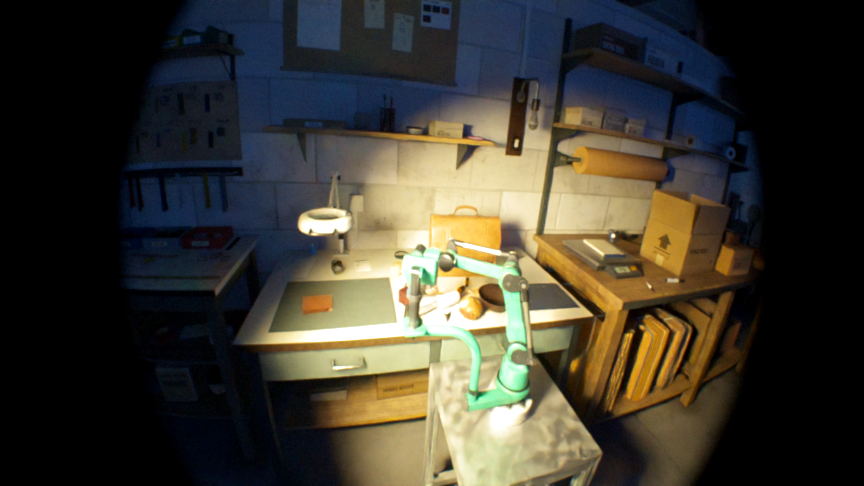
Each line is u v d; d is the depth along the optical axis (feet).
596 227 6.878
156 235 4.224
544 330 4.179
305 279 4.404
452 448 2.671
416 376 5.144
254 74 4.320
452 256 2.900
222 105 4.278
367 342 3.407
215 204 4.718
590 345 5.194
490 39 5.064
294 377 3.416
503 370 2.905
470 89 5.243
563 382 4.653
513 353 2.768
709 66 6.409
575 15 5.277
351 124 4.929
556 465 2.526
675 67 5.113
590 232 6.873
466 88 5.220
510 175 5.930
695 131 6.860
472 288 4.637
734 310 10.168
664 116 6.469
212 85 4.151
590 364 5.177
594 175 6.436
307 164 4.936
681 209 4.923
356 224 5.401
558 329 4.246
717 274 5.278
